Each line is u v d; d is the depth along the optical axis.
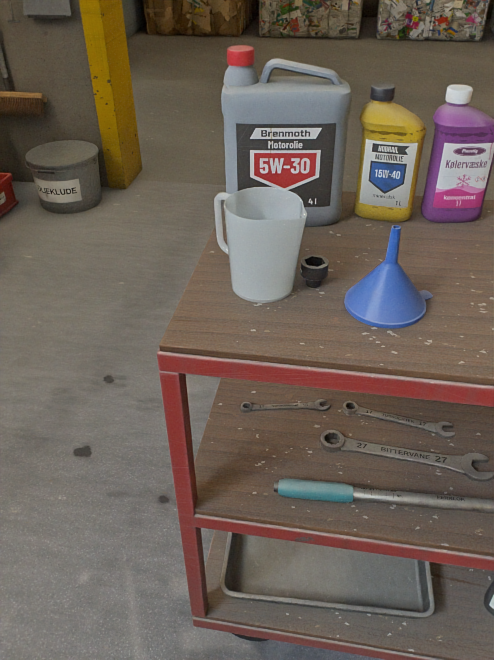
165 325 2.343
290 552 1.319
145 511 1.649
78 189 3.087
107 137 3.230
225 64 5.700
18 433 1.892
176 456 0.919
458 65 5.537
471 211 1.045
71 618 1.412
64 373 2.122
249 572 1.282
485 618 1.199
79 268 2.702
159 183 3.456
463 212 1.045
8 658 1.341
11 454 1.822
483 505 0.960
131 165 3.440
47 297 2.516
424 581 1.236
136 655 1.342
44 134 3.302
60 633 1.384
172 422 0.874
